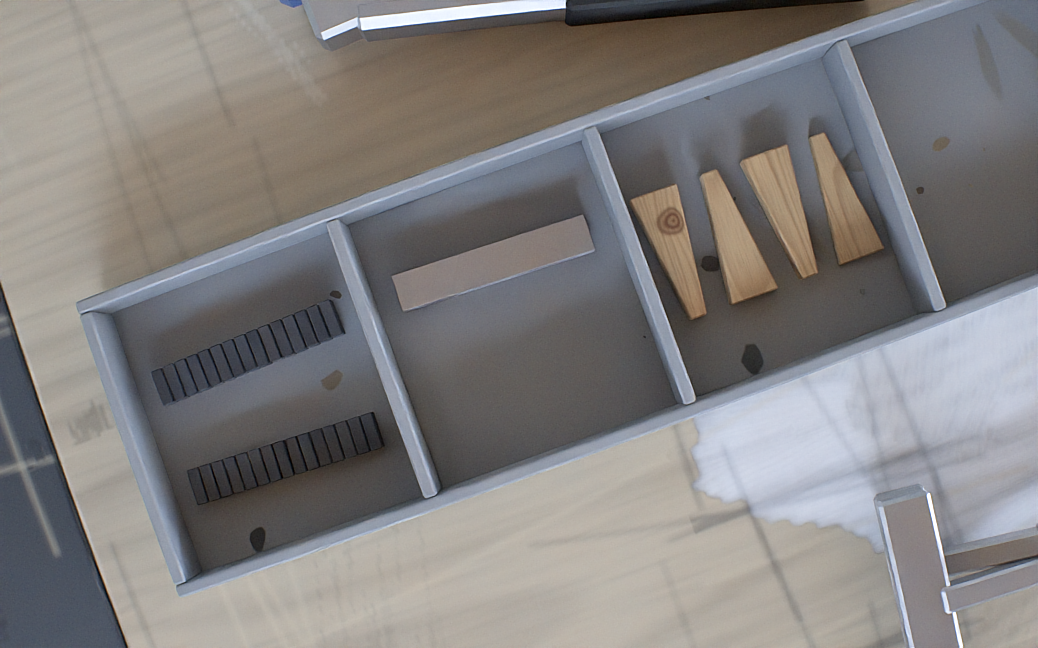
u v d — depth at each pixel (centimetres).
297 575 49.9
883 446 50.0
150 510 47.0
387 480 49.6
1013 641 49.8
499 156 47.4
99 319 48.0
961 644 47.3
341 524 49.4
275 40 50.5
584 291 49.8
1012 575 47.2
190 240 50.3
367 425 48.9
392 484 49.6
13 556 50.0
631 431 47.1
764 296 49.8
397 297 49.8
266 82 50.5
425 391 49.7
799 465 50.0
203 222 50.3
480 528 50.0
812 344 49.7
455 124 50.4
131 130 50.4
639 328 49.8
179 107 50.5
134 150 50.4
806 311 49.8
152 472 47.8
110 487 50.0
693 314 49.0
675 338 49.8
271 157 50.4
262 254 49.4
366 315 47.2
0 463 50.1
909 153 49.9
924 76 50.0
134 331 49.8
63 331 50.2
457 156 50.4
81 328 50.2
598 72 50.5
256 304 49.8
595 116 47.4
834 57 48.2
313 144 50.4
